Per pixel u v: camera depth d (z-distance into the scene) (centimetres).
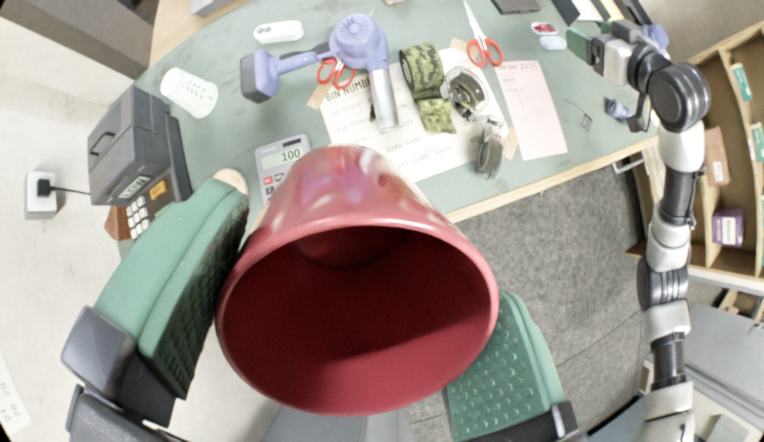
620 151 41.7
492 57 42.5
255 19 43.9
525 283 136.5
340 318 12.8
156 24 45.0
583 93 41.9
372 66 38.3
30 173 17.0
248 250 5.1
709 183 58.2
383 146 43.3
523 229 136.3
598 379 134.9
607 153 41.9
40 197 19.9
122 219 41.0
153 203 39.6
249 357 7.1
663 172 88.2
